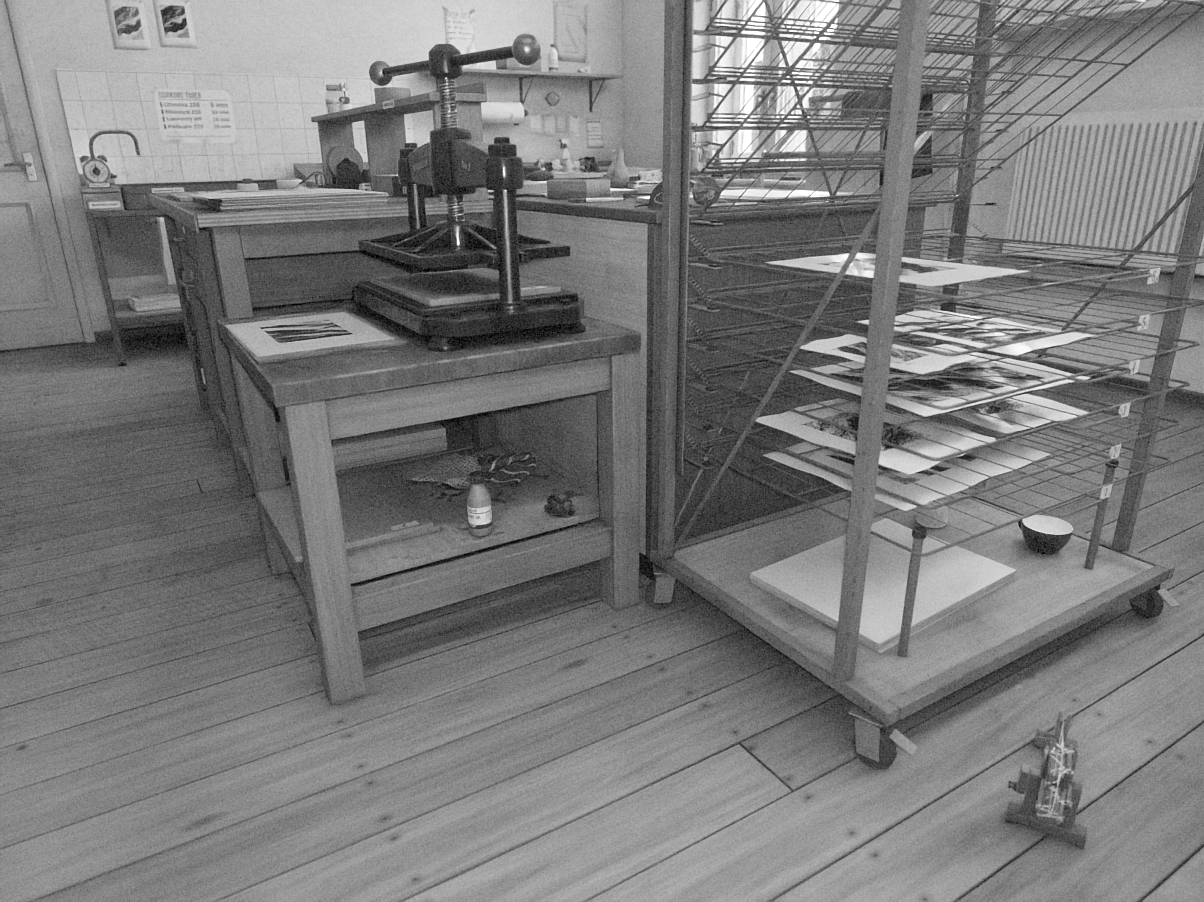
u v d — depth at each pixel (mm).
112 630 1852
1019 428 1612
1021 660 1694
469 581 1678
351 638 1562
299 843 1267
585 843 1261
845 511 2090
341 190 2162
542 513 1869
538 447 2422
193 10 4621
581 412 2144
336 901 1166
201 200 2243
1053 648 1732
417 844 1262
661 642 1777
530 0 5600
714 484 1642
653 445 1877
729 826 1288
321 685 1648
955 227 2050
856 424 1653
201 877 1208
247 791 1373
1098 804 1317
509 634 1817
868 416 1247
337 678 1571
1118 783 1365
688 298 1661
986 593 1689
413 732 1510
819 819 1298
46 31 4310
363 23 5100
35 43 4301
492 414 2323
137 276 4866
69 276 4724
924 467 1424
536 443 2429
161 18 4553
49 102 4406
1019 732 1484
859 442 1273
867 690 1389
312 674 1684
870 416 1243
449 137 1678
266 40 4853
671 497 1802
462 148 1618
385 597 1588
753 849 1244
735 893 1170
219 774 1412
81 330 4799
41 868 1225
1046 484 2580
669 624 1845
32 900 1172
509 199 1532
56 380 4000
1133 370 1472
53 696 1624
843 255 1624
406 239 1731
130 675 1688
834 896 1163
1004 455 1704
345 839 1274
